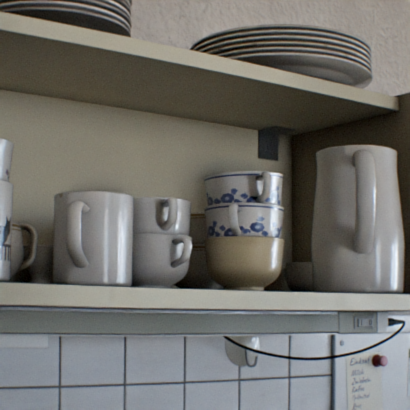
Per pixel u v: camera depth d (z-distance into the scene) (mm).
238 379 1330
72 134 1204
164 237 950
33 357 1139
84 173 1210
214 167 1340
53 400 1149
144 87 1140
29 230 1062
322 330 1099
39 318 879
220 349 1314
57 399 1152
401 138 1243
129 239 902
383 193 1117
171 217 936
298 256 1402
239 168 1368
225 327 1012
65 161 1194
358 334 1471
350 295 1018
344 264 1103
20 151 1157
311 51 1136
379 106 1227
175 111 1273
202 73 1072
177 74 1077
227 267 977
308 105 1229
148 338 1243
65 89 1150
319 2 1518
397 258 1115
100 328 918
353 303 1020
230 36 1155
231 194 985
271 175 993
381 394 1490
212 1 1379
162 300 868
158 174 1280
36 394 1136
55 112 1192
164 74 1078
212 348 1306
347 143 1331
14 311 864
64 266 879
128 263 898
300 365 1403
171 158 1296
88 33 963
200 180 1323
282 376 1379
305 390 1404
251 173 982
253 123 1348
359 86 1265
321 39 1138
